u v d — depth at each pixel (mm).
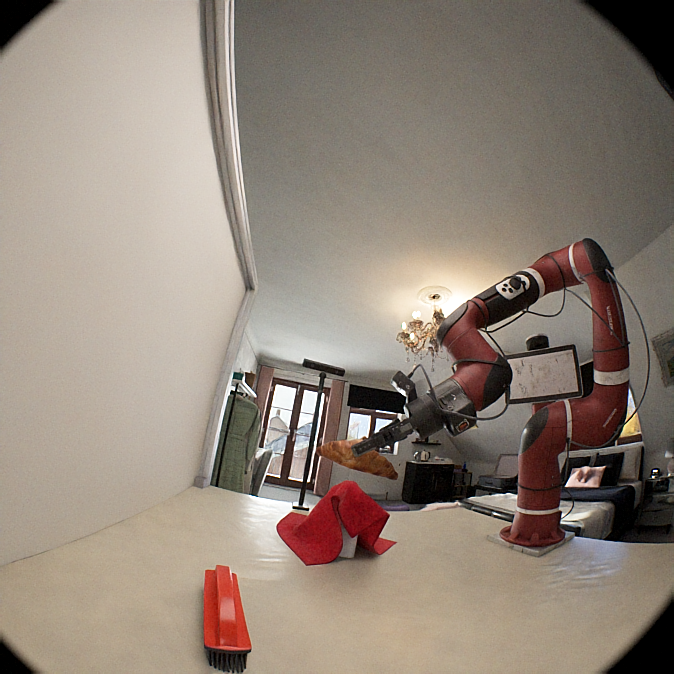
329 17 349
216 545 364
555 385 490
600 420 299
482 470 3912
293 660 113
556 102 351
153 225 331
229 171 505
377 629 176
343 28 395
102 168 176
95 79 79
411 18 293
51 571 80
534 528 353
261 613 195
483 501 1781
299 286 2255
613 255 854
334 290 2227
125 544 237
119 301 299
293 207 1402
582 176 587
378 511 448
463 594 231
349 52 503
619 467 1085
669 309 518
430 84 565
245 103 762
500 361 378
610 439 254
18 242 100
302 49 504
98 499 249
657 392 742
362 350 3515
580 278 345
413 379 4495
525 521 386
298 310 2703
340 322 2811
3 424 99
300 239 1673
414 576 324
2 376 103
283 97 737
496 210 1065
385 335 2927
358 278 1998
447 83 534
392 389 4919
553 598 120
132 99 151
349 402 4661
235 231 710
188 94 243
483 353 398
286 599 240
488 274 1576
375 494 4146
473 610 178
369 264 1808
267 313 2892
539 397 518
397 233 1460
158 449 474
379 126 828
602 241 832
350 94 698
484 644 96
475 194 1025
